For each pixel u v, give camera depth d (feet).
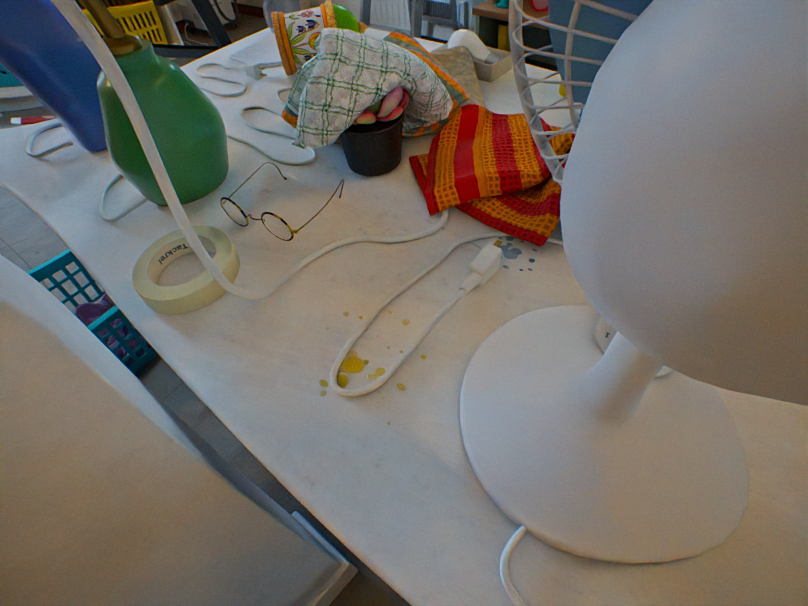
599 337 1.102
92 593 0.980
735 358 0.280
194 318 1.407
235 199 1.807
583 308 1.247
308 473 1.059
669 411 0.974
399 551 0.931
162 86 1.500
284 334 1.337
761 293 0.237
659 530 0.854
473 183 1.562
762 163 0.207
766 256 0.225
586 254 0.325
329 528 0.982
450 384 1.183
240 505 1.315
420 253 1.517
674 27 0.251
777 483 0.960
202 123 1.641
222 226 1.699
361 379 1.215
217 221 1.722
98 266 1.616
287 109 2.047
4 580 0.802
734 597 0.847
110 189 1.962
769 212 0.215
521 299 1.352
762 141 0.204
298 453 1.093
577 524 0.877
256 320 1.381
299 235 1.629
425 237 1.568
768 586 0.861
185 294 1.371
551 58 7.113
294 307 1.404
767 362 0.268
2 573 0.790
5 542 0.757
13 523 0.745
